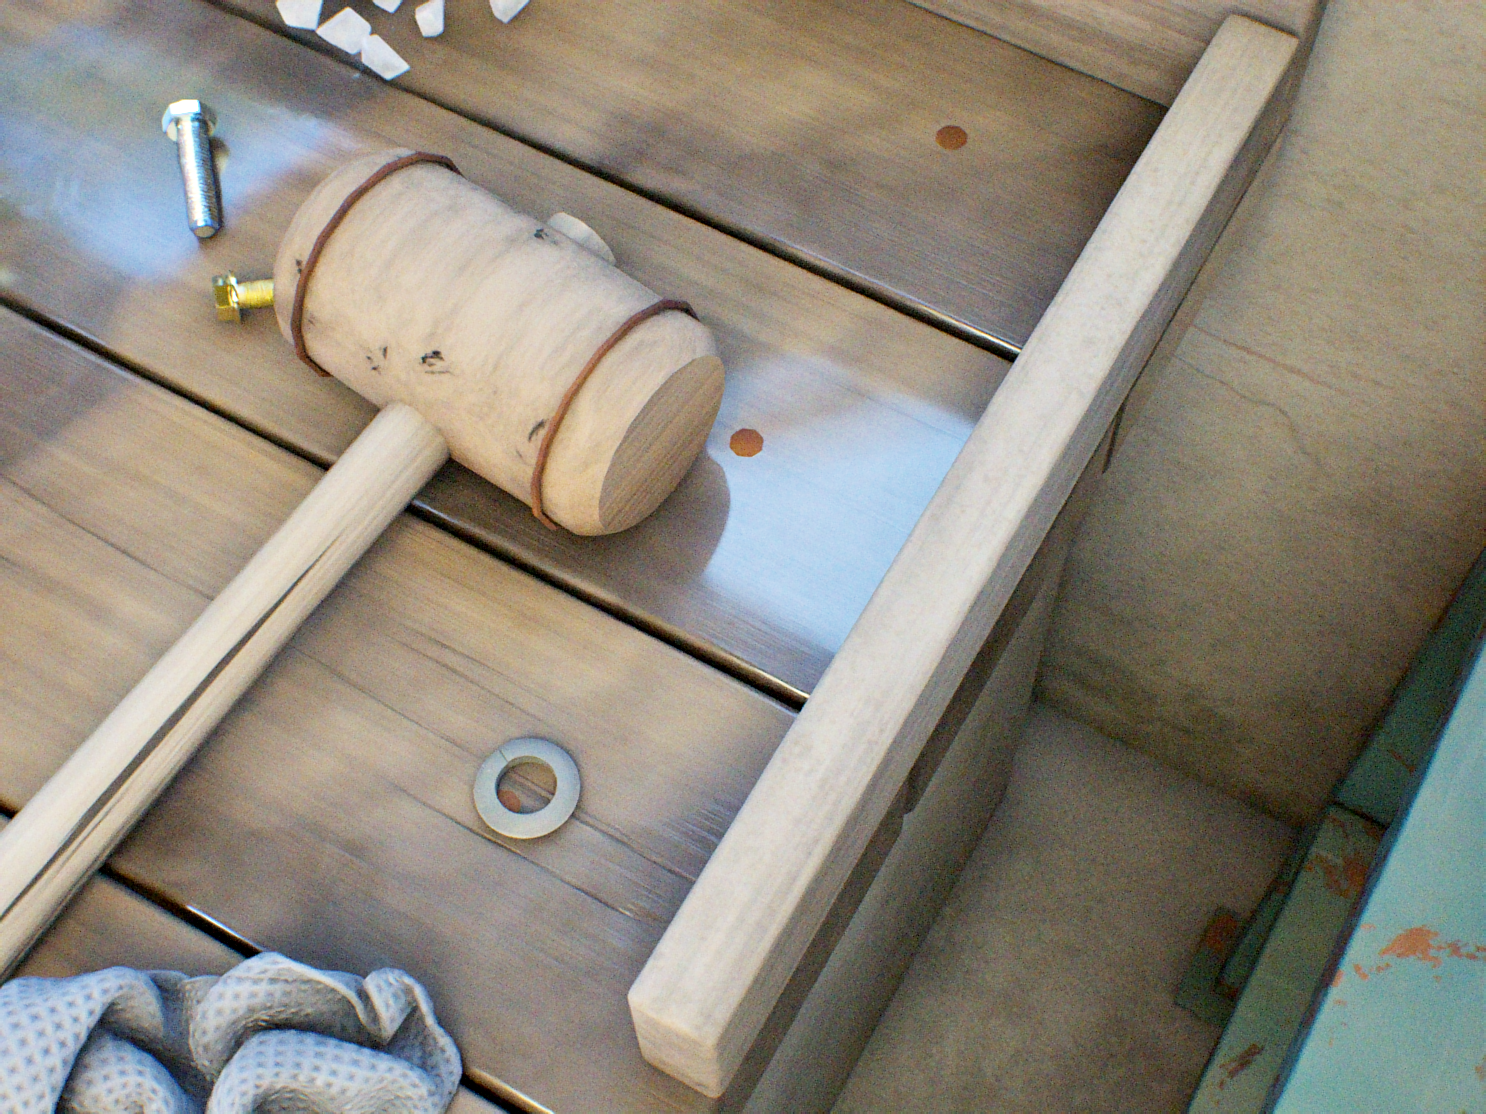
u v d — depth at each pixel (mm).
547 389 678
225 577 739
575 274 697
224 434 768
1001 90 841
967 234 807
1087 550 1321
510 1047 656
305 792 699
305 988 633
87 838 658
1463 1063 621
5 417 774
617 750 704
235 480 759
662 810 693
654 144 831
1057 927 1455
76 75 854
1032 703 1538
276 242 811
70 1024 605
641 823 691
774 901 605
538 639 725
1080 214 810
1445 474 1066
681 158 827
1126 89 836
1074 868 1476
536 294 688
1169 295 747
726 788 697
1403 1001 630
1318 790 1420
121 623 731
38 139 838
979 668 738
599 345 679
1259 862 1475
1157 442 1179
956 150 827
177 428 770
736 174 823
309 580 690
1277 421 1104
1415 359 1005
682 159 827
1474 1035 625
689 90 844
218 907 680
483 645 724
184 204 821
